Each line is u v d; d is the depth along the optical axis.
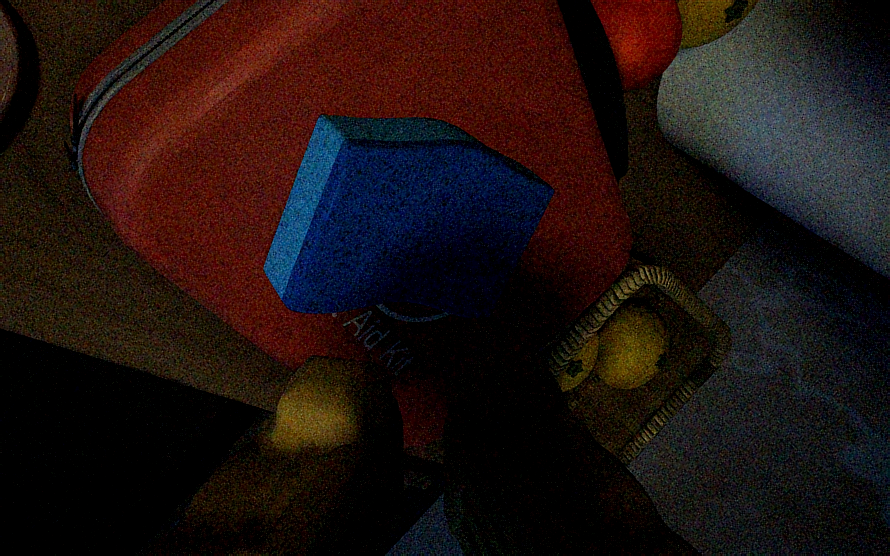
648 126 0.467
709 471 0.945
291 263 0.238
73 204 0.291
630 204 0.507
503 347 0.372
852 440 0.869
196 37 0.226
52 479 1.356
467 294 0.286
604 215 0.357
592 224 0.355
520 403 0.104
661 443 0.994
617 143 0.357
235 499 0.093
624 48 0.330
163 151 0.214
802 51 0.379
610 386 0.615
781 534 0.872
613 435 0.601
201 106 0.214
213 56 0.217
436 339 0.337
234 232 0.243
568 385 0.488
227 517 0.090
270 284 0.264
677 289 0.457
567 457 0.102
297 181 0.240
